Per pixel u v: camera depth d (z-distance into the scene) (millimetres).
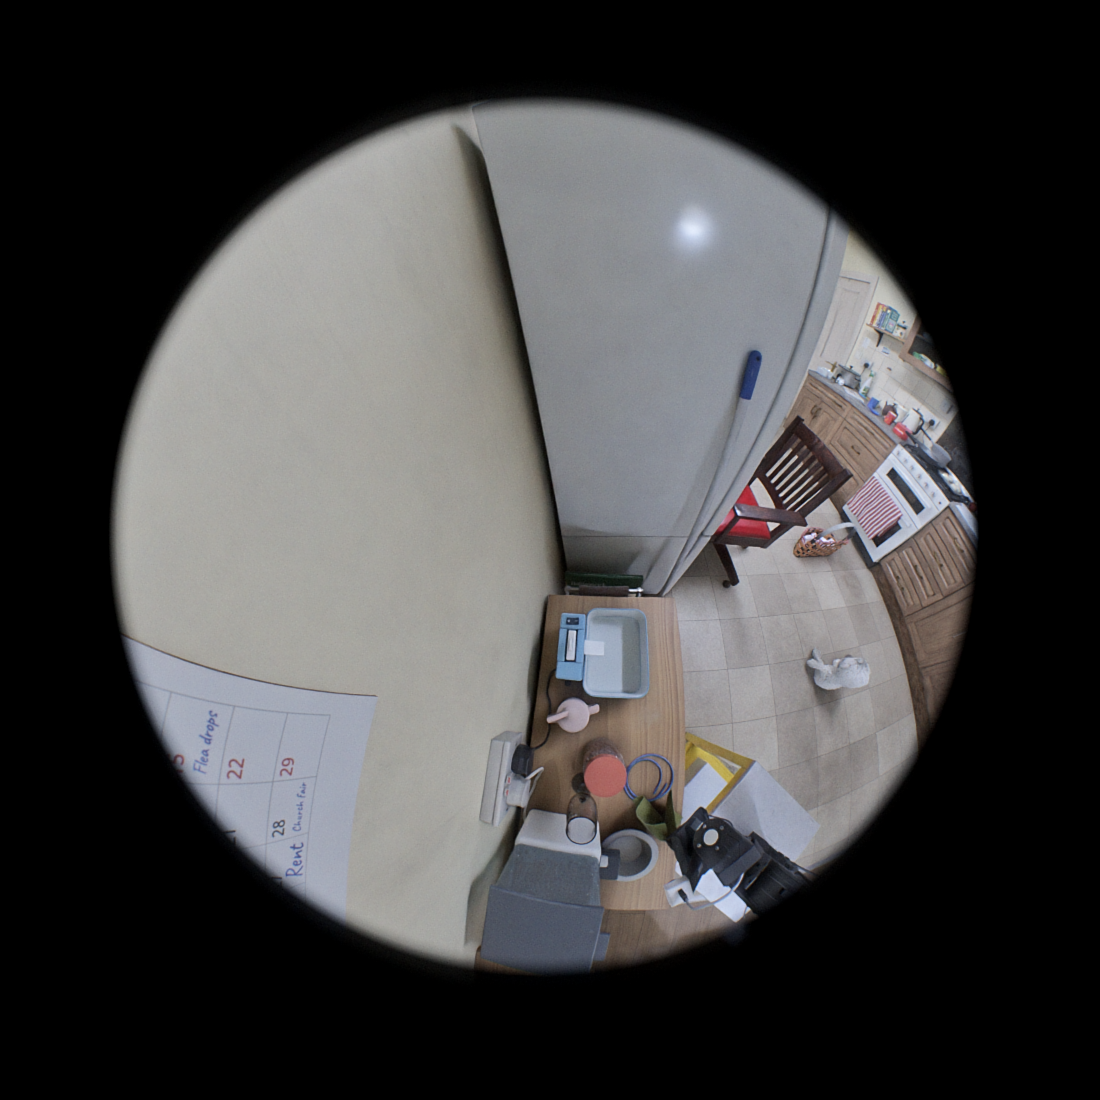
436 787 158
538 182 141
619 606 638
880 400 769
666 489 634
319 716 78
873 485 863
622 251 218
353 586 118
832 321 1027
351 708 99
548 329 344
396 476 154
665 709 458
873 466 879
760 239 133
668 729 428
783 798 283
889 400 705
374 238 77
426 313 154
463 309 209
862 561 1029
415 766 141
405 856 91
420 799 134
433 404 188
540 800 378
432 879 101
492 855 231
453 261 168
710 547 1456
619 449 550
